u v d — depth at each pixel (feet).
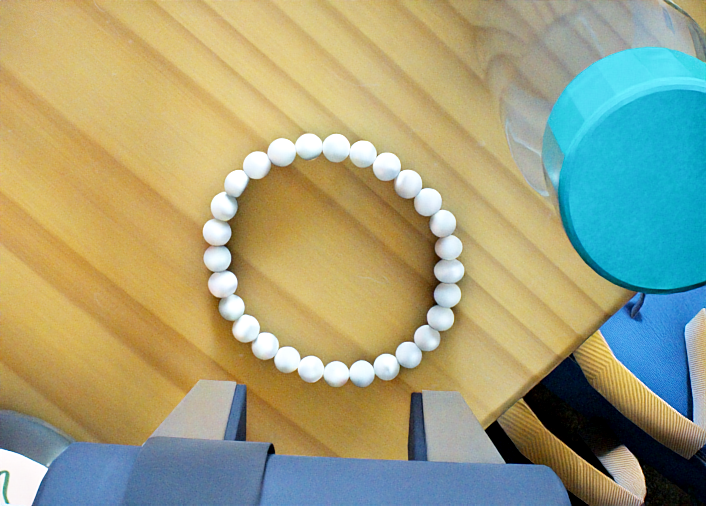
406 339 1.006
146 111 0.949
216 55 0.929
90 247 0.994
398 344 1.008
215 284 0.974
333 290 0.994
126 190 0.974
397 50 0.918
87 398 1.047
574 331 0.993
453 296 0.965
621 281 0.591
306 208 0.969
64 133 0.960
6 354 1.037
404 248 0.976
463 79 0.922
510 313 0.991
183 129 0.952
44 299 1.015
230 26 0.920
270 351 0.993
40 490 0.363
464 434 0.669
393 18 0.909
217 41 0.924
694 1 0.887
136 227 0.985
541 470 0.384
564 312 0.987
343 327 1.005
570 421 3.853
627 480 2.759
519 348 1.002
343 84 0.930
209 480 0.362
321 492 0.363
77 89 0.946
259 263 0.989
